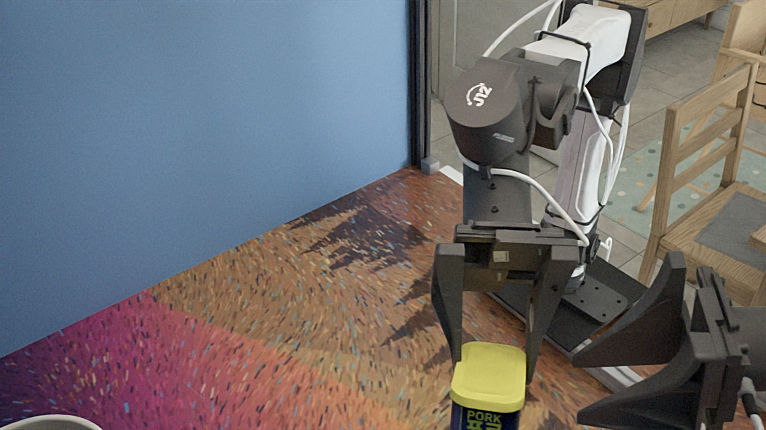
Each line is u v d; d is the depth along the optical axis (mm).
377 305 1065
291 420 898
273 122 1111
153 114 967
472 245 515
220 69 1000
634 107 3362
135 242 1055
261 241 1203
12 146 862
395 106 1274
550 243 471
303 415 904
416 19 1170
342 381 948
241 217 1168
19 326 997
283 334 1023
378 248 1176
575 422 880
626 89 742
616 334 486
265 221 1208
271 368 971
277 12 1013
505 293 1026
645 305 471
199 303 1082
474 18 3024
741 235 1854
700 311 416
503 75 489
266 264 1152
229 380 956
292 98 1111
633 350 494
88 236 997
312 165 1214
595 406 456
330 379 951
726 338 396
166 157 1016
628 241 2542
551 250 470
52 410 923
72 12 829
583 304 988
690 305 2264
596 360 505
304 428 888
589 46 619
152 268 1101
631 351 495
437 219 1235
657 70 3685
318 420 897
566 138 837
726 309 405
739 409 884
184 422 901
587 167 843
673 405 436
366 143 1273
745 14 2142
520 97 513
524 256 492
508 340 997
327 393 932
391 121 1287
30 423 500
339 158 1248
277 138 1133
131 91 929
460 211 1252
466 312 1046
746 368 413
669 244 1843
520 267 511
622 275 1048
